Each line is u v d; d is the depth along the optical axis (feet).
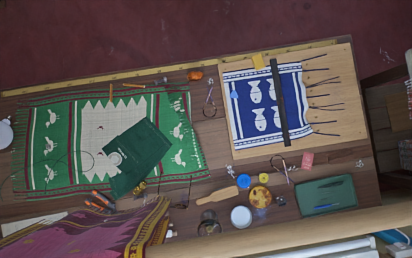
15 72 7.412
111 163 4.757
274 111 4.789
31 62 7.432
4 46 7.437
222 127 4.821
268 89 4.804
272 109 4.790
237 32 7.572
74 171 4.739
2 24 7.462
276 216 4.771
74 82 4.805
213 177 4.780
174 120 4.805
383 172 6.789
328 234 2.232
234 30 7.572
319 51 4.852
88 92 4.798
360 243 3.598
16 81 7.402
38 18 7.487
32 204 4.704
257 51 4.892
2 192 4.703
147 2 7.561
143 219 2.959
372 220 2.244
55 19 7.494
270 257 3.582
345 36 4.932
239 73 4.806
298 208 4.784
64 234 3.046
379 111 6.848
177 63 4.856
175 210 4.744
